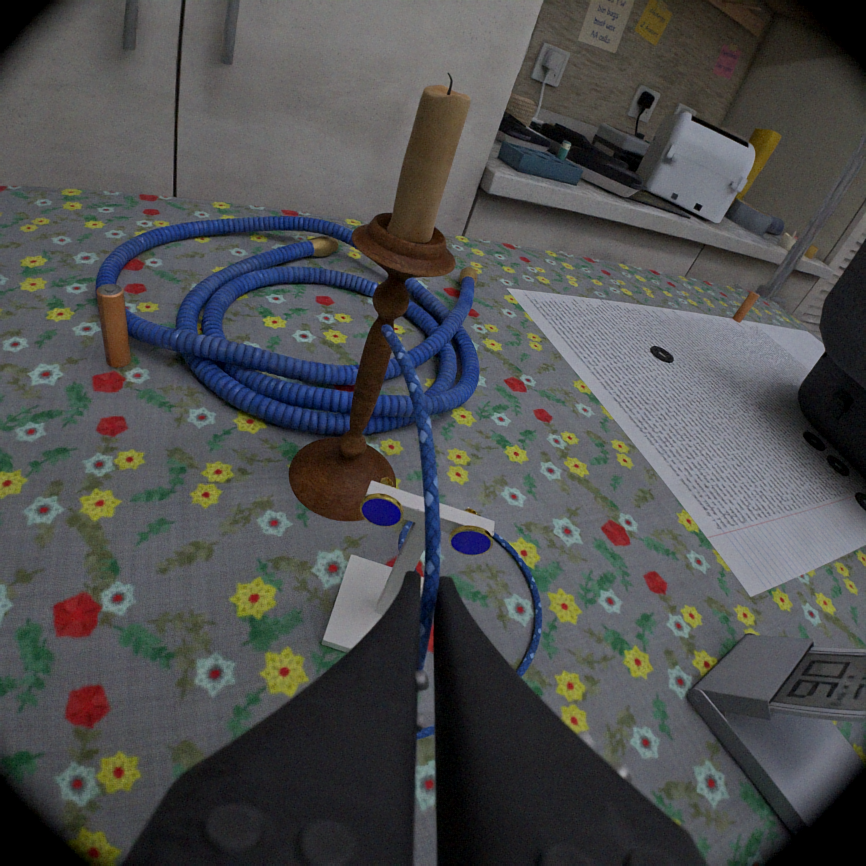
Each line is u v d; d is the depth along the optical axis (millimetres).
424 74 551
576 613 245
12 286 301
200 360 284
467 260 553
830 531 368
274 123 532
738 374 548
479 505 281
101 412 250
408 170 160
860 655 201
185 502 227
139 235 368
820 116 1118
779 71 1195
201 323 330
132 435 246
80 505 209
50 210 385
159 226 414
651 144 1019
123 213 414
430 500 103
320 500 245
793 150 1203
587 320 526
